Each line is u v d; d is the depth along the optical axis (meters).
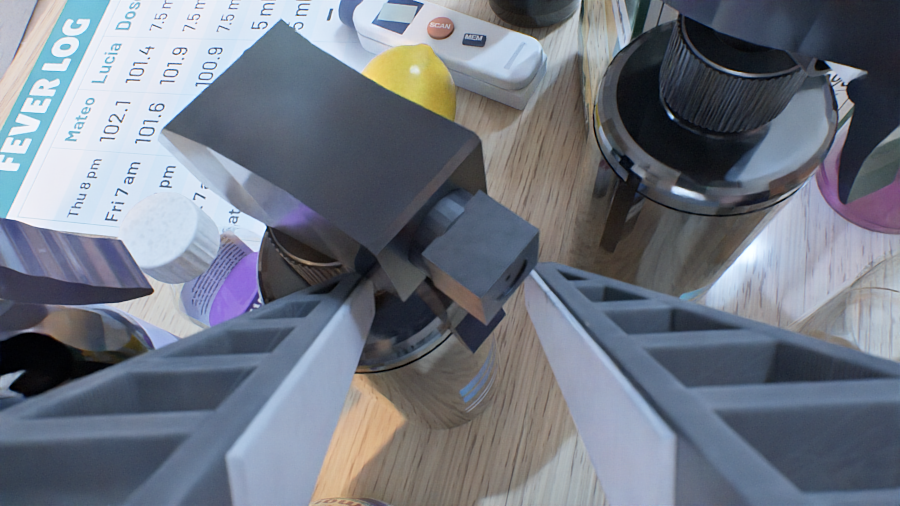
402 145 0.078
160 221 0.212
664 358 0.053
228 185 0.110
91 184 0.379
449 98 0.304
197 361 0.056
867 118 0.106
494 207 0.076
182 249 0.206
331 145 0.082
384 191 0.075
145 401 0.055
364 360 0.143
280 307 0.078
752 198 0.146
